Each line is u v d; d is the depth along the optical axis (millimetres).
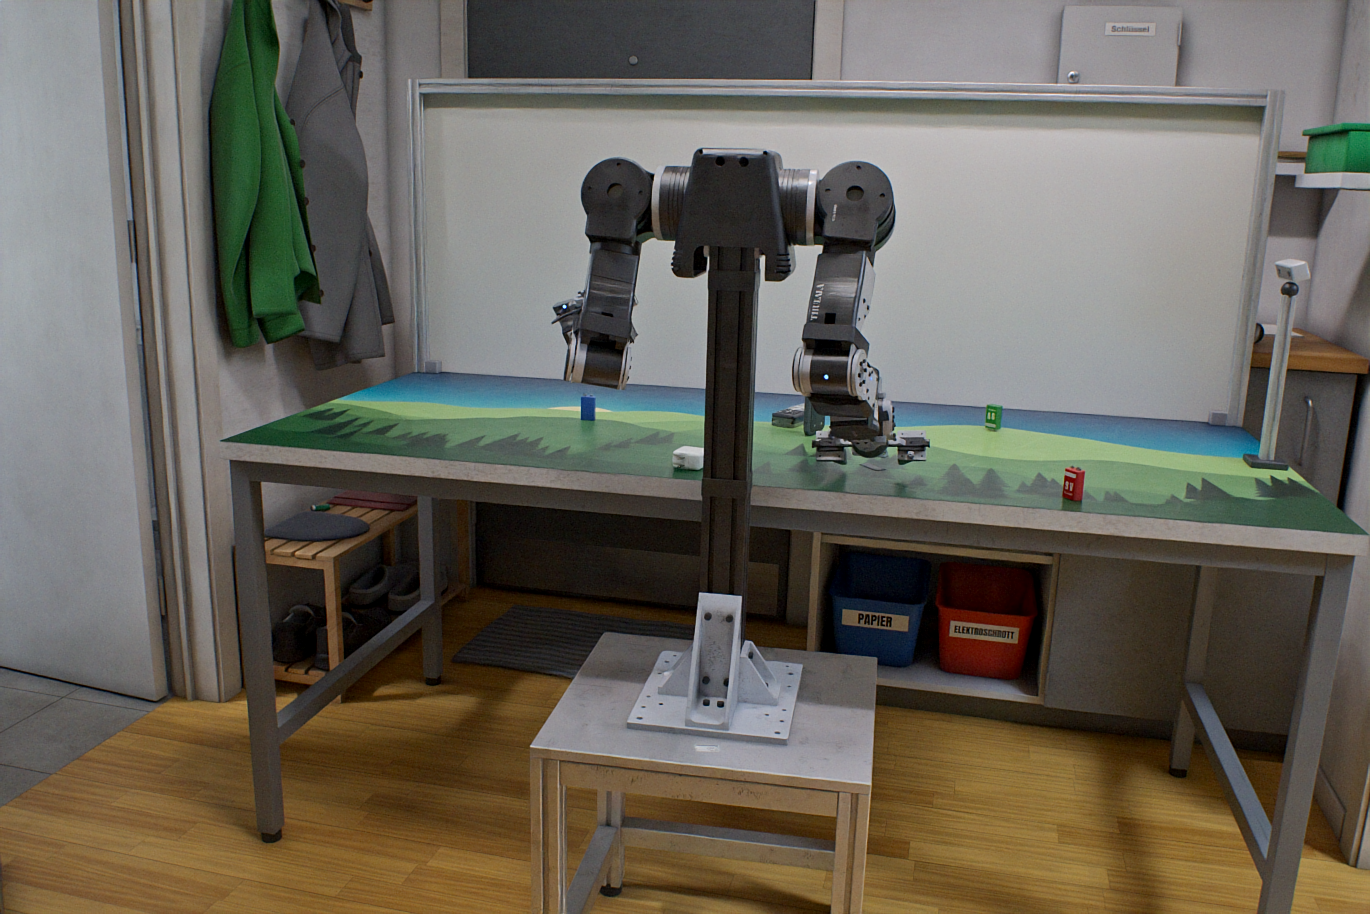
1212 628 2436
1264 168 2129
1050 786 2366
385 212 3207
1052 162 2238
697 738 1543
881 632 2701
